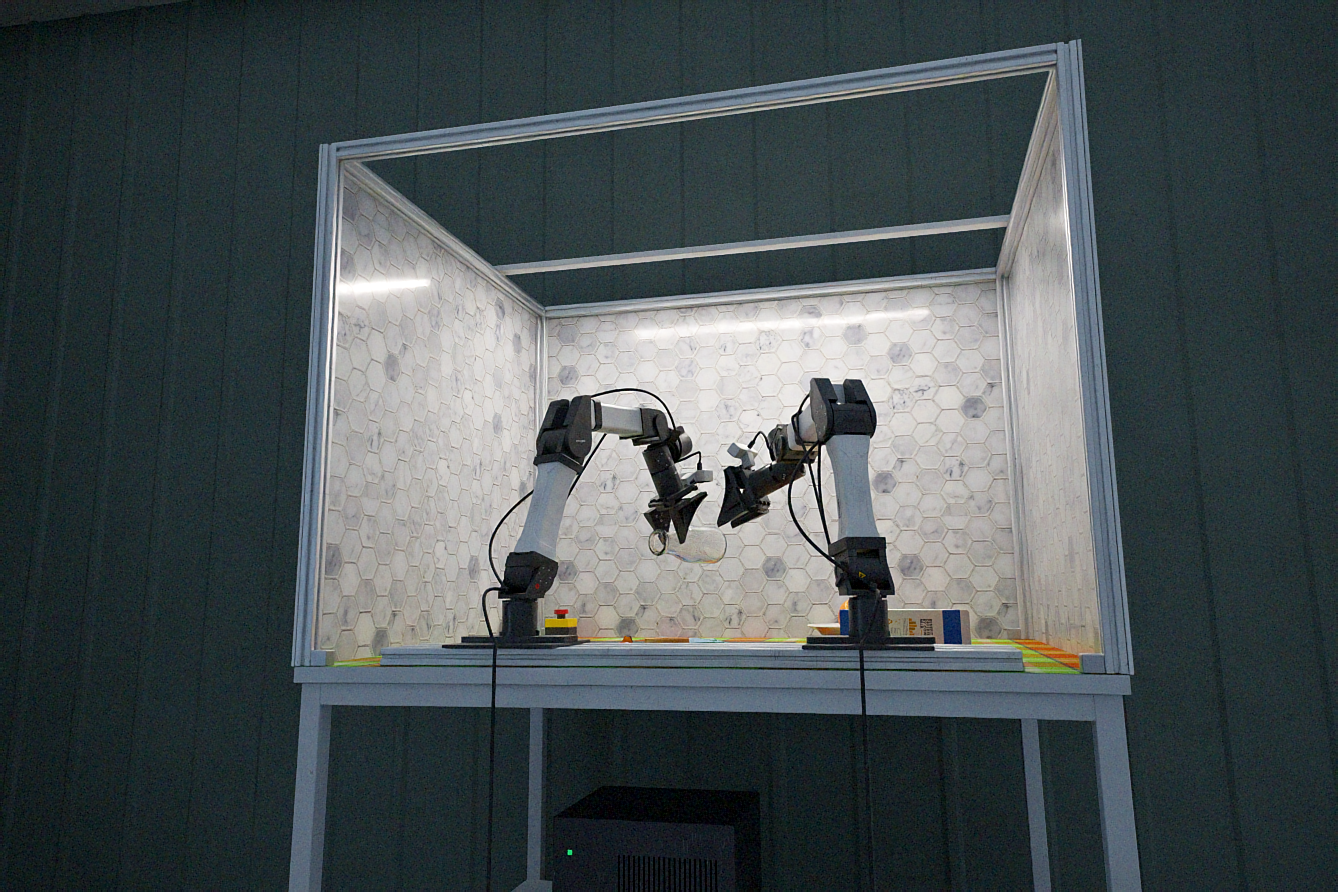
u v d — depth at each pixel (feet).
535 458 5.864
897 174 9.279
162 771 10.019
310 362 5.743
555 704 5.081
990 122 9.129
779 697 4.807
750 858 6.363
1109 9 9.075
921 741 8.417
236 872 9.658
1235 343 8.367
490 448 8.147
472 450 7.806
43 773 10.323
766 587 8.455
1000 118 9.116
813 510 8.463
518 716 9.265
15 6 11.716
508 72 10.433
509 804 9.148
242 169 10.973
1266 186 8.498
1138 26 8.990
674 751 8.879
